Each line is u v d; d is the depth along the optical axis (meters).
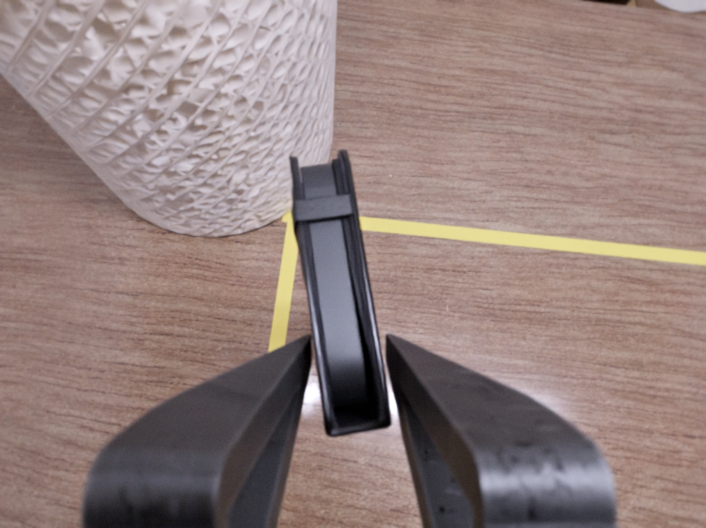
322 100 0.351
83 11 0.189
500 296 0.431
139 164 0.307
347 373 0.123
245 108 0.276
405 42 0.517
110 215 0.433
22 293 0.406
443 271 0.435
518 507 0.066
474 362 0.410
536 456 0.069
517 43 0.526
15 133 0.454
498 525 0.066
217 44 0.225
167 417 0.080
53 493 0.359
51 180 0.441
